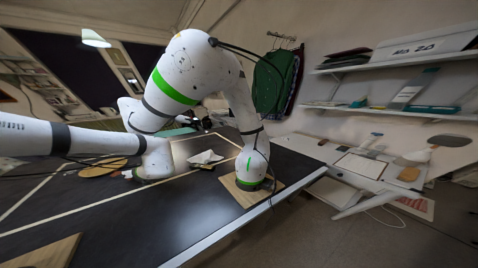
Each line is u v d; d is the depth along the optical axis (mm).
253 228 997
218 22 1475
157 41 2331
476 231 917
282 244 887
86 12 1689
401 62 532
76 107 2361
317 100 1037
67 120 2211
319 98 1018
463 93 549
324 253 830
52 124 237
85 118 2232
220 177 612
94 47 2055
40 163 836
